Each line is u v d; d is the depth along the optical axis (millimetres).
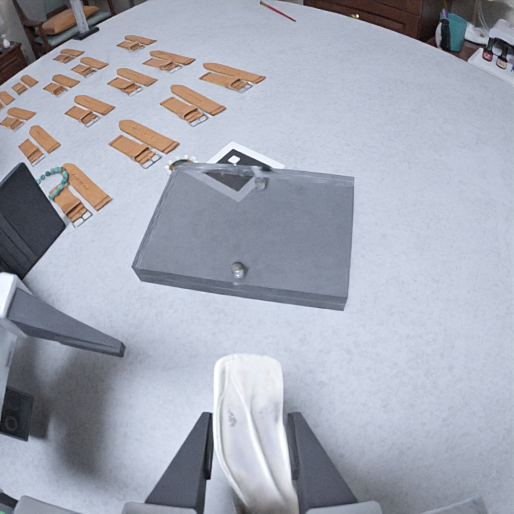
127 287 321
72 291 322
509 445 206
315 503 90
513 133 410
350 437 236
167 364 279
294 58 528
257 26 620
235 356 144
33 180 301
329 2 925
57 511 62
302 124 427
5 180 270
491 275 295
